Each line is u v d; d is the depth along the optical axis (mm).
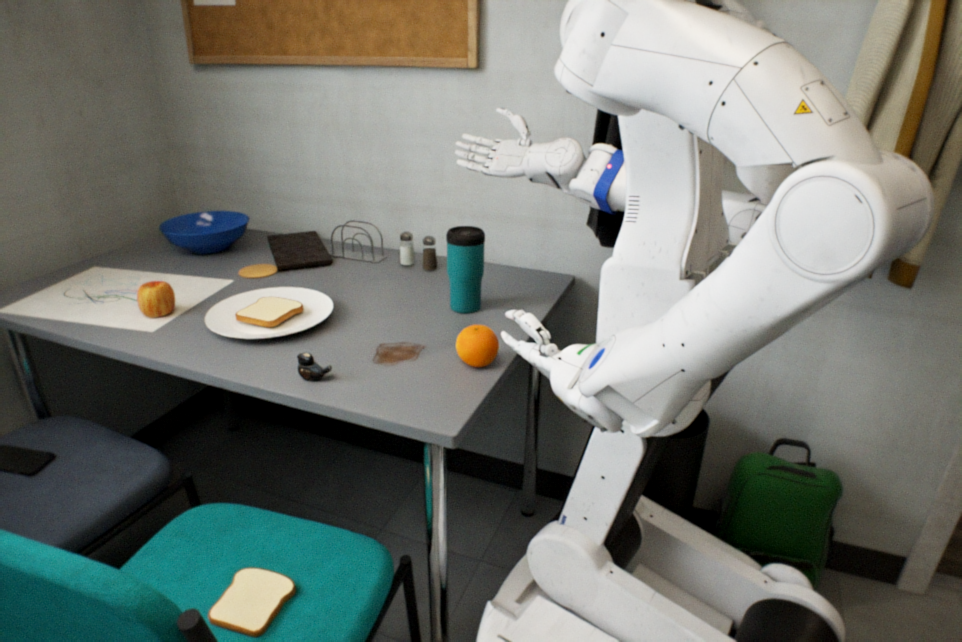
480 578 1598
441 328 1260
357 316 1308
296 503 1846
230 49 1678
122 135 1764
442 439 931
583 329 1626
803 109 427
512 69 1433
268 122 1744
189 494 1355
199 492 1880
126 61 1731
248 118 1764
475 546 1700
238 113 1771
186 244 1604
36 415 1482
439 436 931
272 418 2226
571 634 1019
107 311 1316
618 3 511
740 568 1044
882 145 1100
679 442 1366
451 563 1643
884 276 1304
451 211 1637
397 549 1686
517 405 1800
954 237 1224
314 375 1049
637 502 1087
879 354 1369
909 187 419
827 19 1165
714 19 474
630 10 505
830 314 1377
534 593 1191
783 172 905
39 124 1532
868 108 1082
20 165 1506
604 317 835
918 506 1467
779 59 441
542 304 1379
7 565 585
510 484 1923
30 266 1576
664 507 1445
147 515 1781
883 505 1500
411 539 1721
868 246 404
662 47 488
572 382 762
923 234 441
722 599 1071
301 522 1162
